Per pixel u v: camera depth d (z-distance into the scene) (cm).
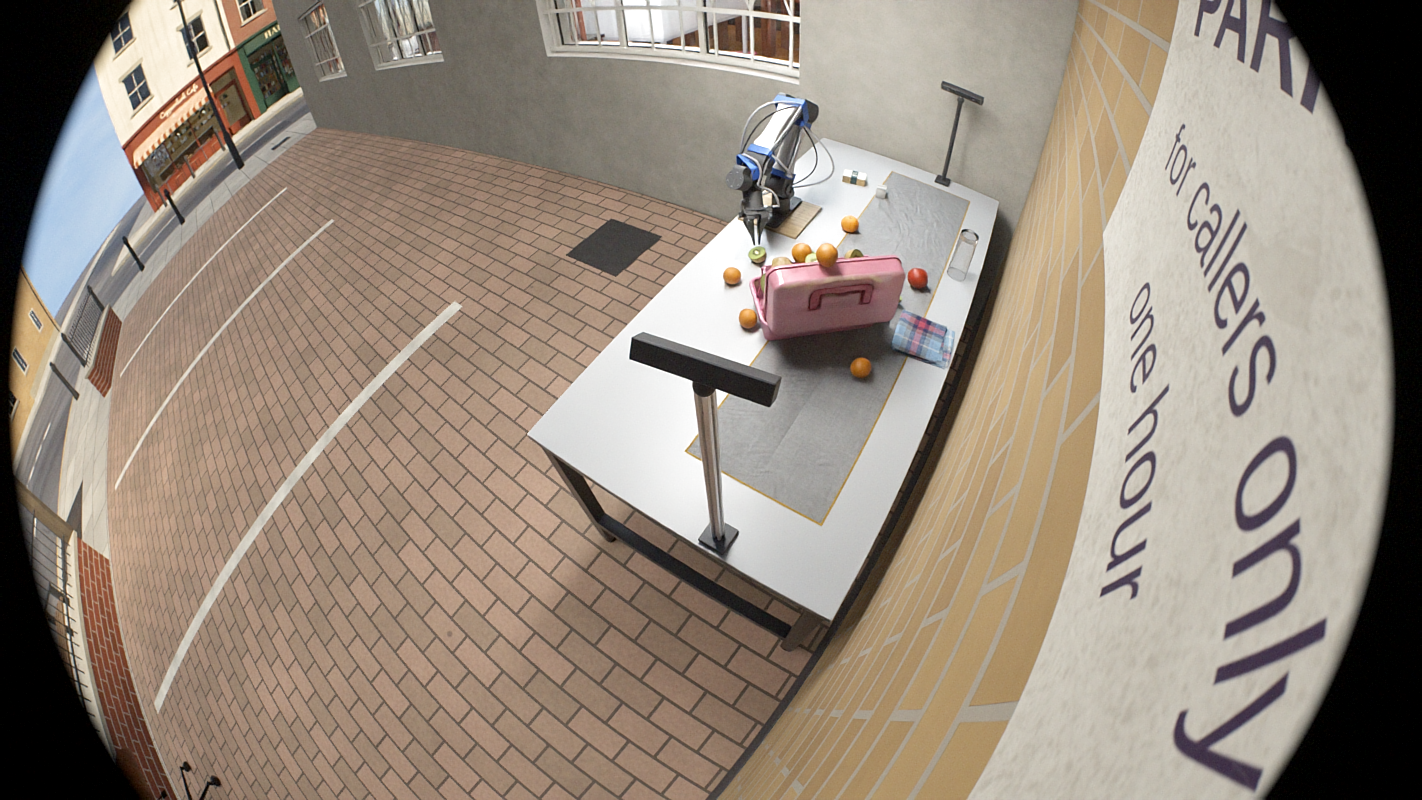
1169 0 16.9
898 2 133.3
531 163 347.0
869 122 183.5
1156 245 22.2
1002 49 123.1
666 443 113.4
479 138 360.2
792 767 55.8
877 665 53.9
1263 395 8.4
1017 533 33.0
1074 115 75.6
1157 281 21.1
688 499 105.2
